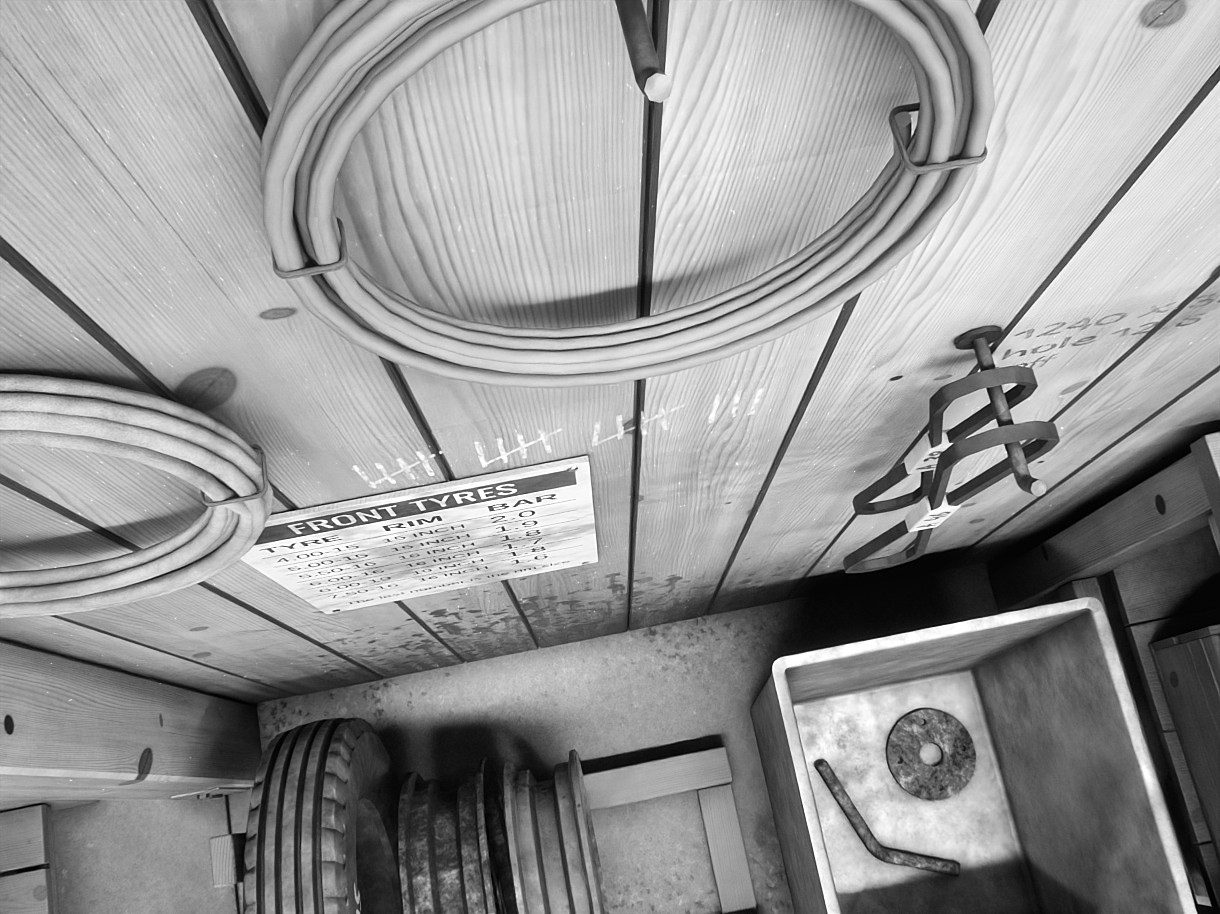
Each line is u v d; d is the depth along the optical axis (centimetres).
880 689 205.6
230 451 72.1
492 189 56.0
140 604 121.8
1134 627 178.1
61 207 50.5
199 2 41.0
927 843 198.7
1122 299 89.4
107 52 41.9
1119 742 156.5
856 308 80.2
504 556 129.9
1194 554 181.0
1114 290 87.1
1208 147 66.8
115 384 69.0
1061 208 70.8
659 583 170.9
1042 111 59.0
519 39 45.6
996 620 157.6
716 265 69.3
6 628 121.1
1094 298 87.9
